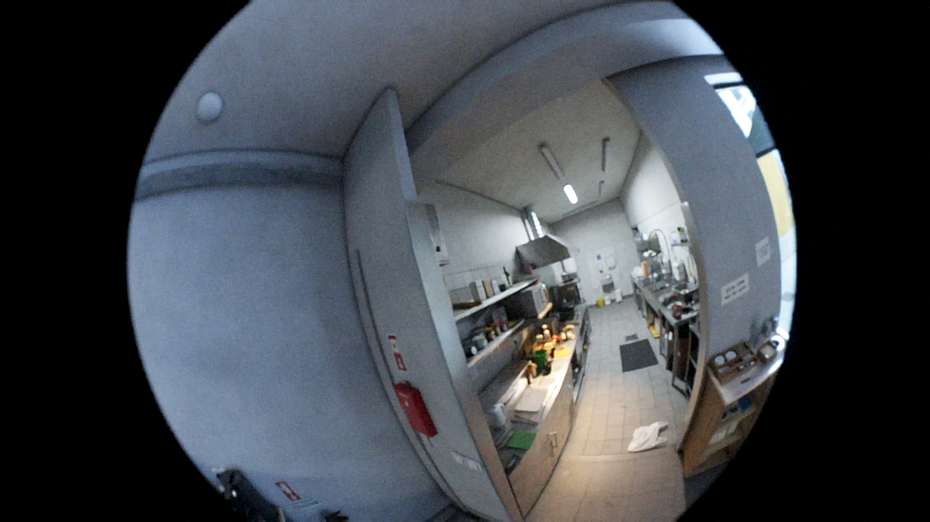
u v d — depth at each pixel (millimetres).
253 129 485
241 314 496
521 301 2001
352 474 534
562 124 1389
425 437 762
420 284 615
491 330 1645
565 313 3061
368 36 390
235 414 244
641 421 886
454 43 566
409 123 1111
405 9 298
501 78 677
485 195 2723
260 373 478
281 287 717
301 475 318
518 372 1620
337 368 817
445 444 652
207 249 370
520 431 894
